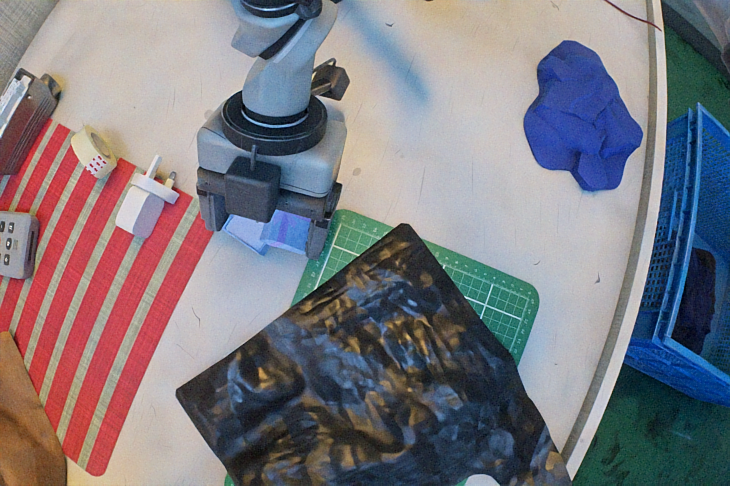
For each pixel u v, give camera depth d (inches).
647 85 15.60
